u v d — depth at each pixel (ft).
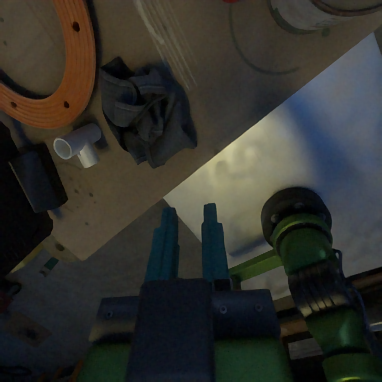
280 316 5.502
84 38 0.899
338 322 1.023
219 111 1.009
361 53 1.225
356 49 1.220
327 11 0.480
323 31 0.798
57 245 3.885
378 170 1.521
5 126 1.144
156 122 0.930
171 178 1.238
